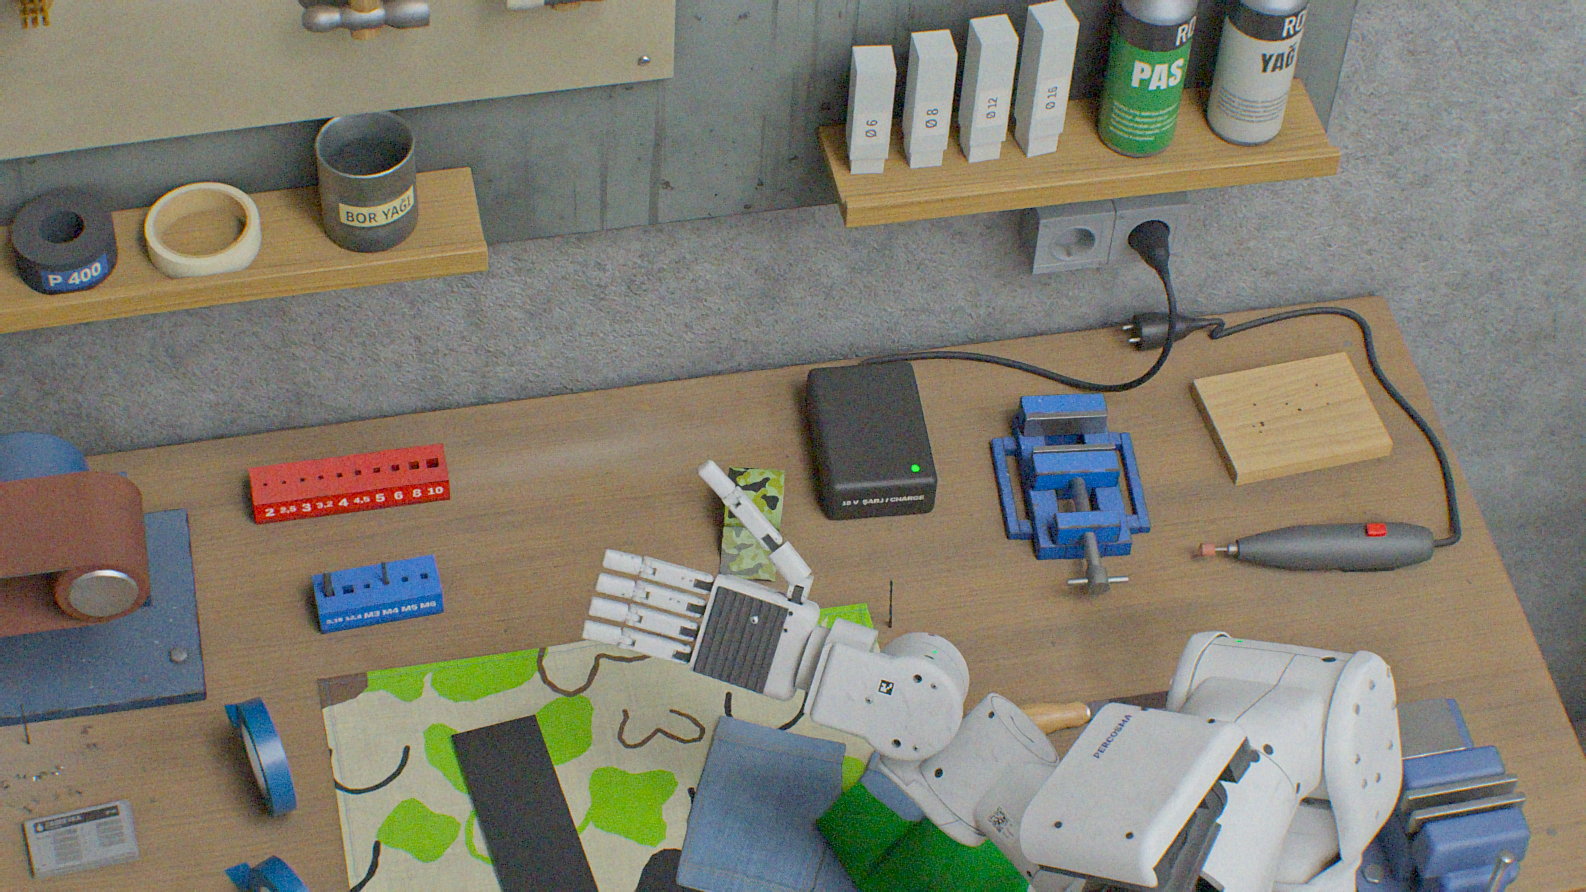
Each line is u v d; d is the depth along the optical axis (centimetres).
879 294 281.0
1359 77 270.7
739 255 273.0
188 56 233.8
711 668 232.3
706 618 231.7
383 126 244.0
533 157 252.9
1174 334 271.6
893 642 233.8
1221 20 256.3
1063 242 275.0
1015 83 257.5
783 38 248.0
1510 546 335.8
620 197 258.8
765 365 285.6
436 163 251.1
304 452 275.5
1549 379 312.6
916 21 249.5
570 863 247.3
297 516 270.0
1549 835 253.8
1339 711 199.0
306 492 268.6
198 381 271.2
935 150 252.5
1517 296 300.5
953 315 285.4
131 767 252.5
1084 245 274.6
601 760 255.0
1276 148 257.7
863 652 226.1
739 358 284.0
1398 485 278.4
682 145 255.4
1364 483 278.4
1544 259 296.7
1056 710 257.2
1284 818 194.4
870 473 270.1
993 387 284.0
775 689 232.0
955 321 286.2
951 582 269.0
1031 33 246.4
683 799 252.8
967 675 233.7
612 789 253.1
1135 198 271.9
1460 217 289.0
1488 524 331.4
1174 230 274.2
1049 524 271.1
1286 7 245.1
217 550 267.8
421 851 248.4
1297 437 279.3
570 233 261.0
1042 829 180.3
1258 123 255.1
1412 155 280.5
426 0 230.2
